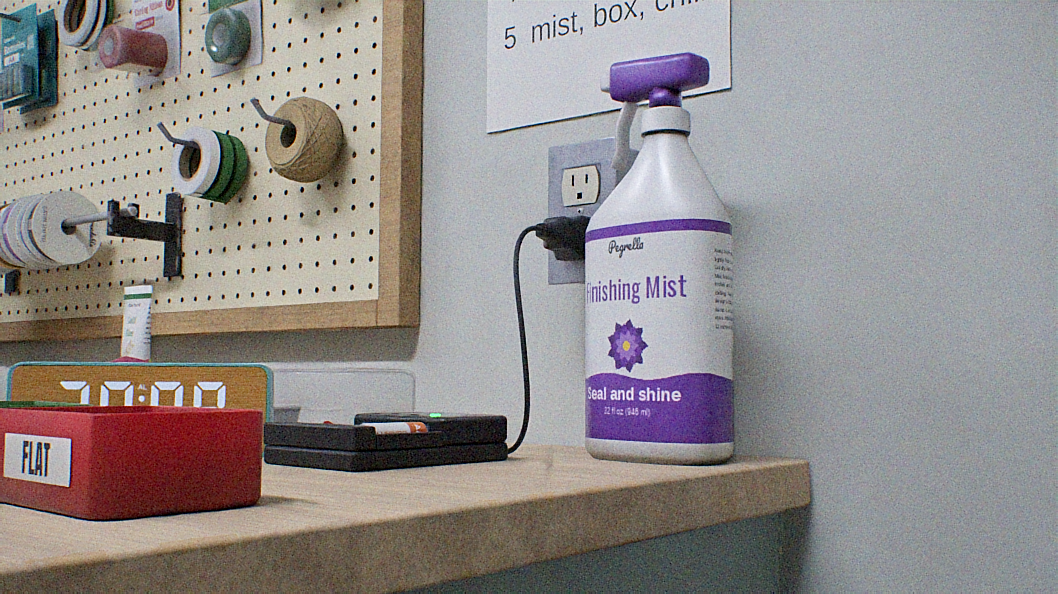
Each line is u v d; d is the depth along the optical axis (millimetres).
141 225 1149
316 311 1023
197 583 348
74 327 1309
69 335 1316
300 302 1045
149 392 672
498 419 689
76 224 1196
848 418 715
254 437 439
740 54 784
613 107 850
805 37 752
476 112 947
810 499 728
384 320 963
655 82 707
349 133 1015
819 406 728
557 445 854
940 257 683
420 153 983
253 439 438
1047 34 651
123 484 396
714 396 663
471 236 941
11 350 1470
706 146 797
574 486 530
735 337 772
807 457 731
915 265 693
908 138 701
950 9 689
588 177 797
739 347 769
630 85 723
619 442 687
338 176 1022
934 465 677
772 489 677
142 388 672
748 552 690
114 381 669
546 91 895
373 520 412
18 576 303
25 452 428
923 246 691
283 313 1055
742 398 765
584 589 549
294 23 1079
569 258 786
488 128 934
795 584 731
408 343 983
